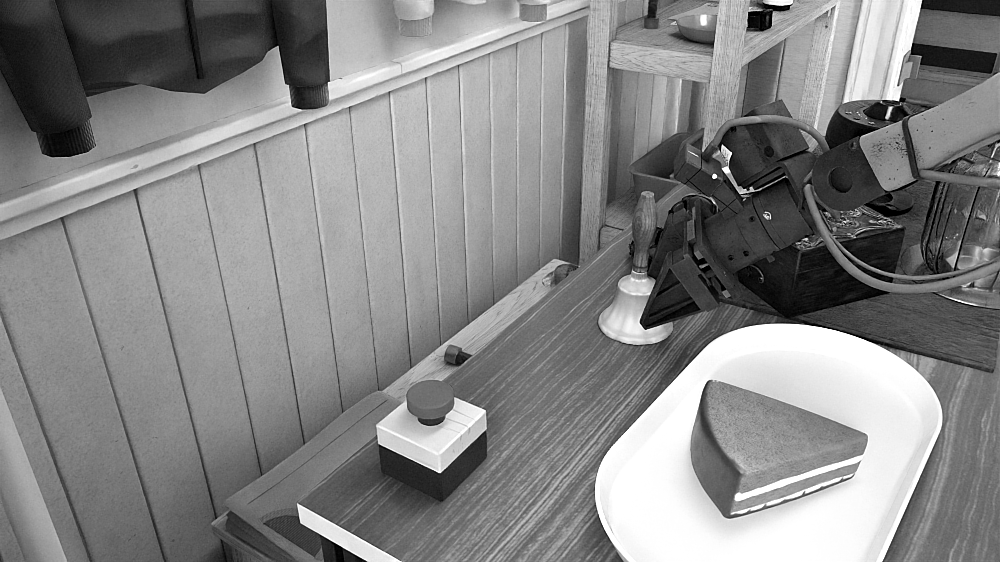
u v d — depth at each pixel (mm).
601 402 809
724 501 646
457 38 1350
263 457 1242
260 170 1089
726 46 1466
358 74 1173
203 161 995
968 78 3910
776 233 805
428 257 1458
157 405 1050
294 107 1008
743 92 2336
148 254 980
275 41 972
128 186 920
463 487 710
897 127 678
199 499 1155
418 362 1521
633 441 729
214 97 995
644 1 1898
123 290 964
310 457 1154
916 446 737
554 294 989
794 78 2240
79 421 963
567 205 1851
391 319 1417
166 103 943
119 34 790
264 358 1187
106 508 1028
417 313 1476
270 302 1167
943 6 3733
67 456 962
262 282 1144
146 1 807
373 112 1238
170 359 1048
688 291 832
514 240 1695
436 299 1515
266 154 1087
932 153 660
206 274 1058
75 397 950
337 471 729
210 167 1020
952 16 3853
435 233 1459
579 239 1954
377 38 1201
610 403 807
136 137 924
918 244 1074
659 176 1896
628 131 2017
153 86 842
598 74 1632
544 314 950
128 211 942
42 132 762
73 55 768
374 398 1261
